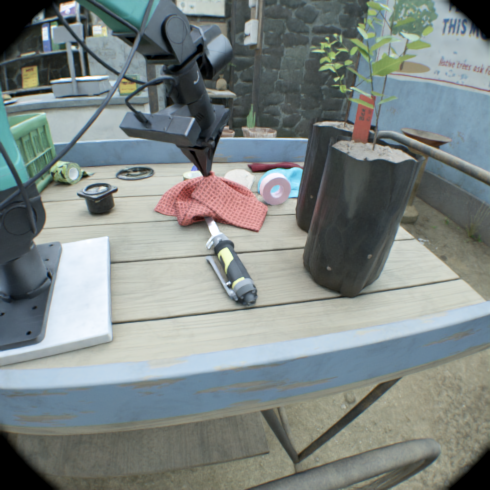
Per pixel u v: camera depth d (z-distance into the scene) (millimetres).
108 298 343
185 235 501
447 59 2157
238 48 3104
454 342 288
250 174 785
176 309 354
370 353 249
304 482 329
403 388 1045
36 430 222
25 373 188
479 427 885
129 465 524
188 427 606
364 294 406
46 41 2358
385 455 354
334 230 347
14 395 182
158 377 201
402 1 2491
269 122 3695
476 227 2062
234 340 320
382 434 895
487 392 1009
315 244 382
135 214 557
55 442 535
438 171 2466
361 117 351
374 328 251
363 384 294
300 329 339
